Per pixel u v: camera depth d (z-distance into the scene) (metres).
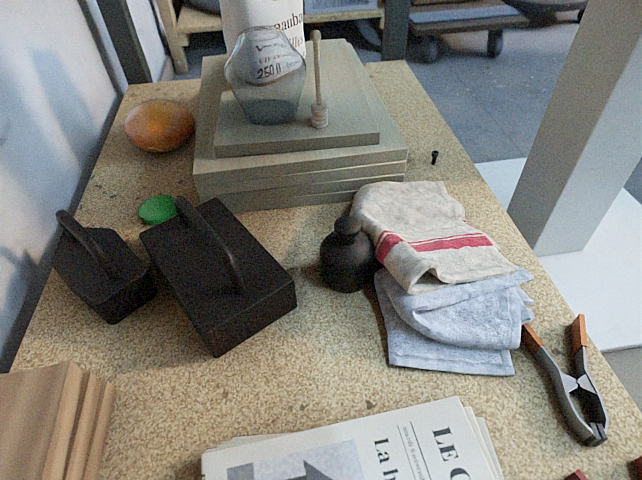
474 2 1.329
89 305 0.430
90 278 0.416
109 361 0.395
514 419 0.345
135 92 0.785
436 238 0.450
